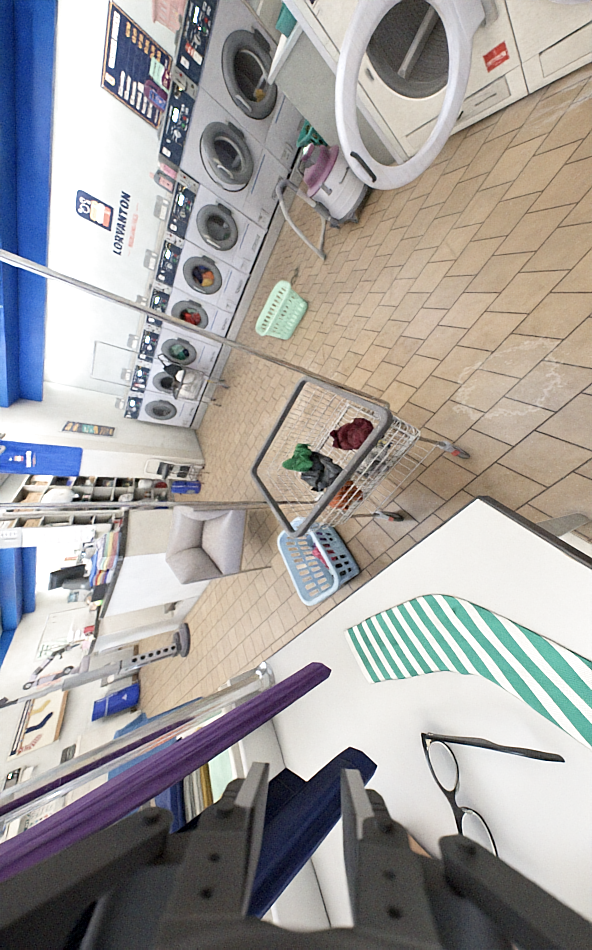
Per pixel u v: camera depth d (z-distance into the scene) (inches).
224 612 108.62
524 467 38.37
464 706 11.10
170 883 2.26
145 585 105.12
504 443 40.89
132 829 2.44
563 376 36.73
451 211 56.14
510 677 10.00
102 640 124.65
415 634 13.05
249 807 2.89
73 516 173.41
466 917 2.10
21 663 265.03
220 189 118.34
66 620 310.36
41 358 146.22
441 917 2.13
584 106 40.48
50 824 5.82
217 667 104.74
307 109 69.30
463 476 44.76
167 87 97.07
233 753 19.66
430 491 48.84
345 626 16.73
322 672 9.96
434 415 50.91
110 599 101.22
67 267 153.26
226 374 168.22
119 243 154.80
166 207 120.45
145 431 177.64
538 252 41.87
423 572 13.46
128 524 99.43
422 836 11.46
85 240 148.76
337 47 52.13
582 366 35.36
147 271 168.32
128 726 93.55
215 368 174.08
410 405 55.59
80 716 184.83
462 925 2.08
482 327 46.69
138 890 2.20
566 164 40.99
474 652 11.01
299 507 80.38
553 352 38.09
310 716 17.69
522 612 10.18
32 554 243.62
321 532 67.42
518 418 40.03
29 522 159.77
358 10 36.58
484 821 9.93
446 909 2.15
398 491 54.18
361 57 39.87
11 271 115.60
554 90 44.28
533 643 9.68
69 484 198.79
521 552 10.53
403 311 61.69
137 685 200.56
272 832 6.70
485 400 44.16
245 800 2.99
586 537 32.29
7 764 157.38
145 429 180.20
